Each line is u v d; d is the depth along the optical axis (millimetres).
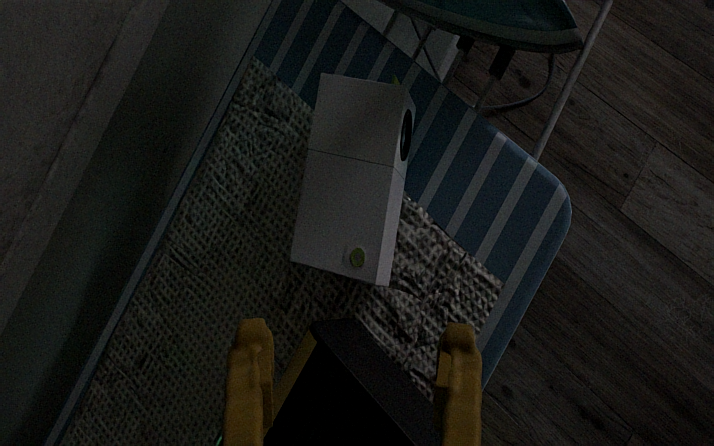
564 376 1237
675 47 1244
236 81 556
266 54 550
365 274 440
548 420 1236
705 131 1208
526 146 1315
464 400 212
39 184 488
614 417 1199
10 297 512
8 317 521
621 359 1207
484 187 474
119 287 654
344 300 498
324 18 535
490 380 1281
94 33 465
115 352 561
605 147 1264
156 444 537
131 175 583
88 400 564
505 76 1347
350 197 451
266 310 519
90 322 638
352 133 457
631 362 1201
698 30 1234
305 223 459
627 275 1222
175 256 553
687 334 1175
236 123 549
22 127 449
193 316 540
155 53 532
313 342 374
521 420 1253
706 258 1181
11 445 622
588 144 1275
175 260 552
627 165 1246
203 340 535
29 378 595
